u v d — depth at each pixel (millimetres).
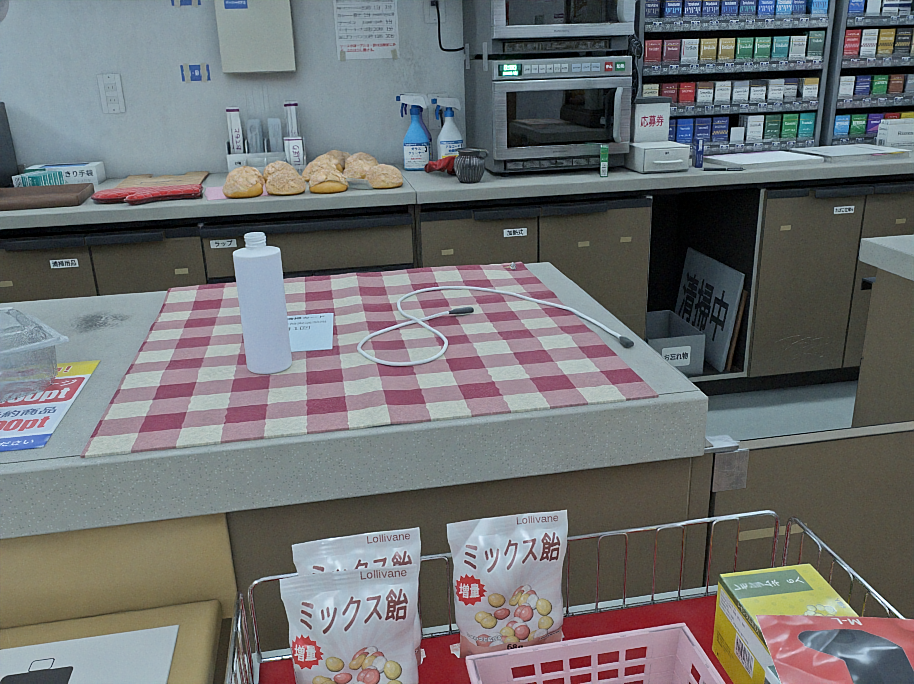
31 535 767
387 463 810
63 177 2501
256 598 865
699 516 940
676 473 911
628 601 877
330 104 2770
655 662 719
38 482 750
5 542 787
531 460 839
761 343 2690
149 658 762
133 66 2621
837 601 718
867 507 981
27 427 828
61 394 907
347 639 671
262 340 924
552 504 895
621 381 892
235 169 2401
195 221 2276
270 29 2573
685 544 947
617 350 991
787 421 2598
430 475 823
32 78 2580
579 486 894
